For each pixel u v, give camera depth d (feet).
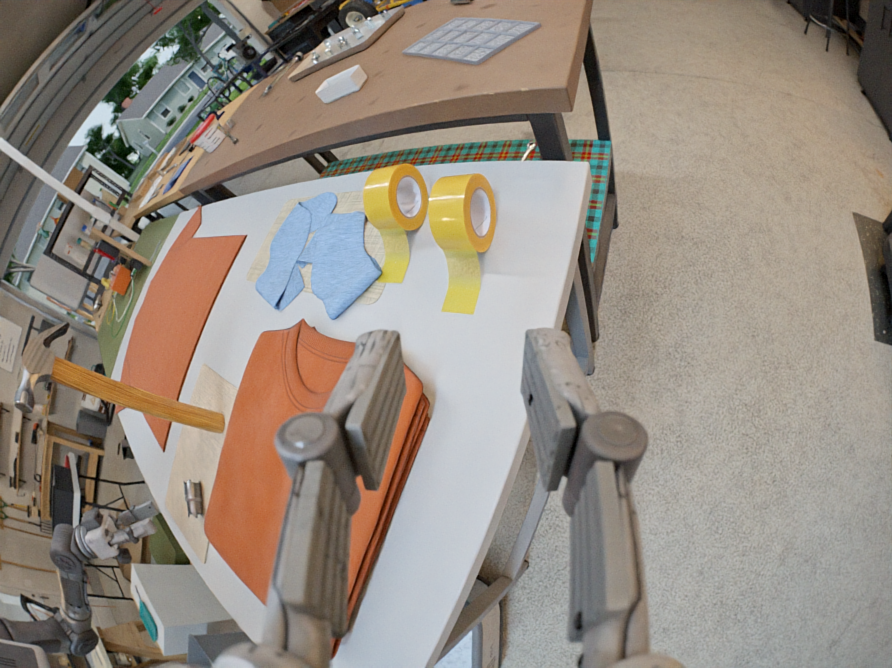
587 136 4.539
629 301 3.475
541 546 2.922
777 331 2.586
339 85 1.544
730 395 2.657
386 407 0.298
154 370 2.187
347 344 1.244
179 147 4.571
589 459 0.207
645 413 3.005
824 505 1.694
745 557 1.968
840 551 1.344
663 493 2.636
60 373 0.757
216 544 1.111
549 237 1.142
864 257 2.100
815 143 2.758
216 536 1.126
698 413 2.758
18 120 2.818
